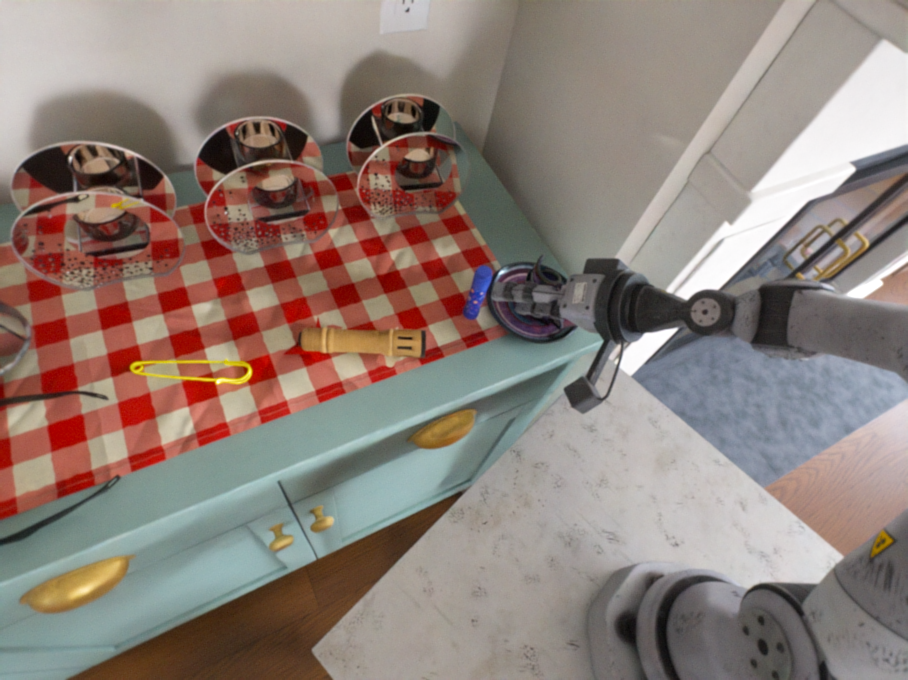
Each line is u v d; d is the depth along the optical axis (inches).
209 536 24.04
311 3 23.78
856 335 11.74
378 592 19.20
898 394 67.71
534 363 24.24
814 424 63.10
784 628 12.16
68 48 20.96
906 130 24.45
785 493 57.83
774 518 23.25
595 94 25.79
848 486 59.58
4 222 23.67
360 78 28.08
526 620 19.50
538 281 23.24
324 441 20.74
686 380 63.49
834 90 18.07
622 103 24.44
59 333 21.30
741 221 23.01
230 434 20.26
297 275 24.65
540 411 46.08
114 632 32.56
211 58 23.77
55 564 17.24
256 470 19.74
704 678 14.49
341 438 20.92
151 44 22.19
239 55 24.22
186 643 42.16
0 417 19.25
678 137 22.29
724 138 22.28
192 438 19.95
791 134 19.80
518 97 31.49
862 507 58.45
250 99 26.23
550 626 19.53
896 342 10.64
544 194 32.27
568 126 28.31
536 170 32.22
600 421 24.42
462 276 26.24
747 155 21.61
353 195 27.96
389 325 24.03
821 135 20.38
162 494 18.79
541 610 19.76
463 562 20.22
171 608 34.33
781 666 12.03
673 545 21.88
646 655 16.31
